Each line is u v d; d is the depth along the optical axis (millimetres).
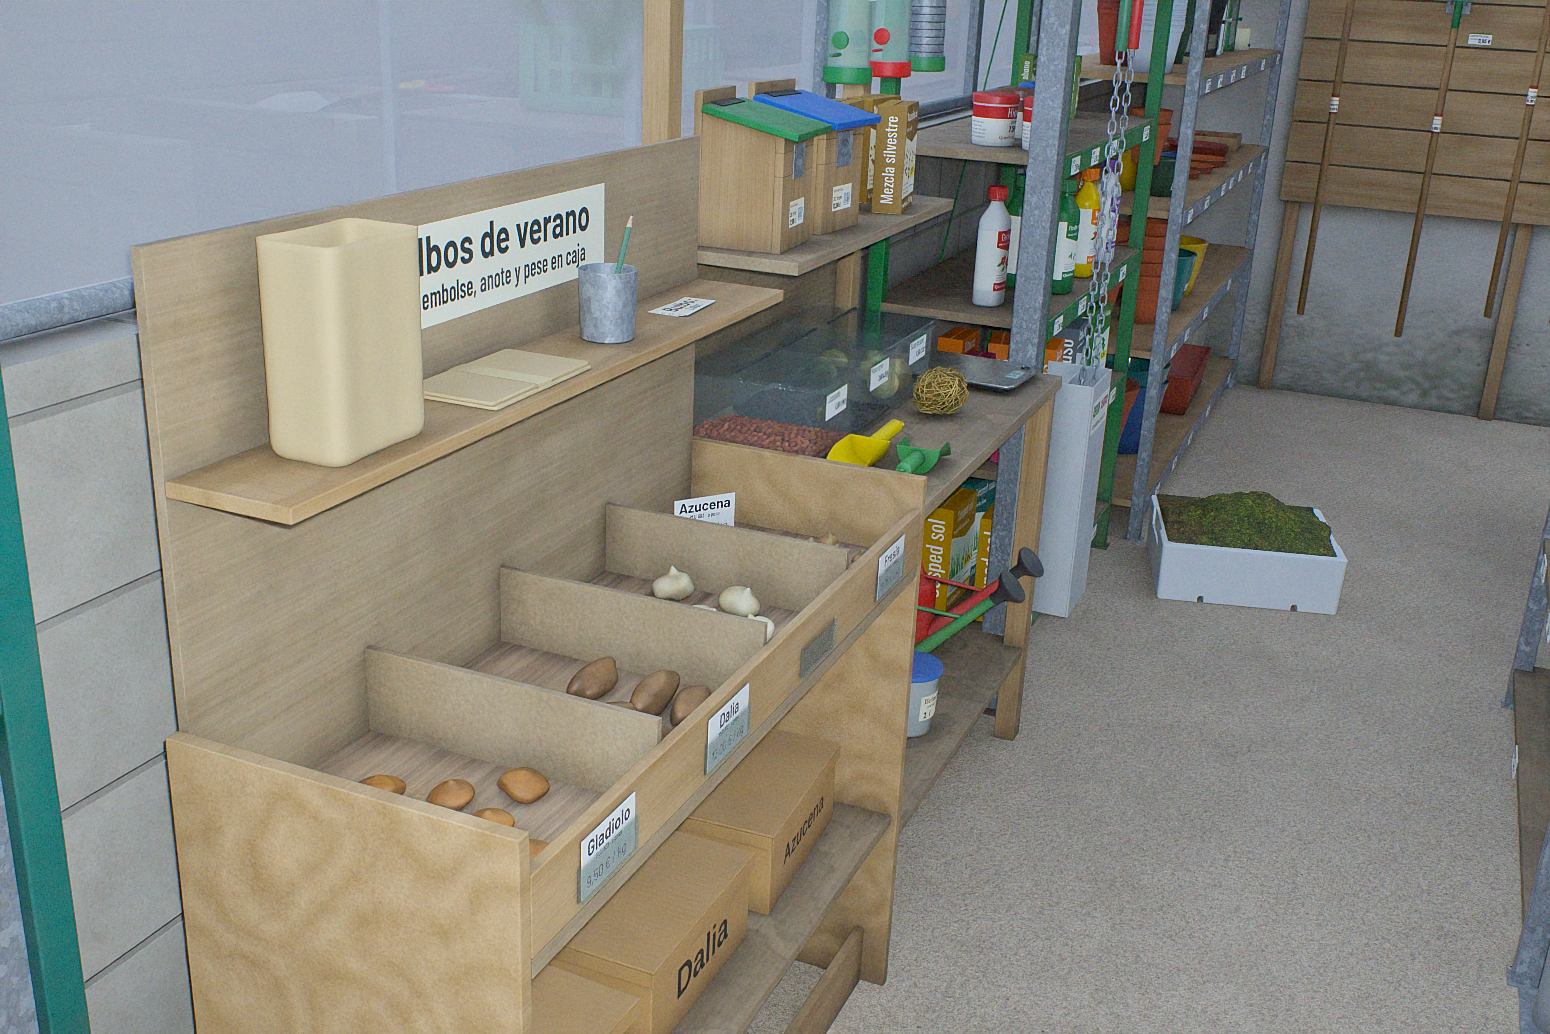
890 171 2778
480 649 1883
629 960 1823
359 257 1366
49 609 1449
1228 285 5415
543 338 1881
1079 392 3093
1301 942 2674
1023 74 3877
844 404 2522
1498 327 5784
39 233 1484
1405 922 2743
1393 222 5845
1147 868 2874
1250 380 6236
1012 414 2800
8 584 1323
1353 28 5659
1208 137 5658
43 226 1487
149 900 1643
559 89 2295
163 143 1608
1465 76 5560
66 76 1481
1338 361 6077
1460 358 5895
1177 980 2560
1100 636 3855
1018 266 3121
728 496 2289
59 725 1485
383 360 1425
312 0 1776
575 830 1385
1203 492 4946
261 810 1397
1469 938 2705
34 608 1432
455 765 1630
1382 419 5850
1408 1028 2466
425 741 1667
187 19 1608
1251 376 6230
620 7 2414
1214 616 4004
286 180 1789
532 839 1469
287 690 1554
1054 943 2642
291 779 1369
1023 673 3289
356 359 1386
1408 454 5436
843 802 2433
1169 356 4405
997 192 3301
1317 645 3859
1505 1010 2520
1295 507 4357
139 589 1551
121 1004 1631
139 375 1501
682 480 2335
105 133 1536
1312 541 4073
